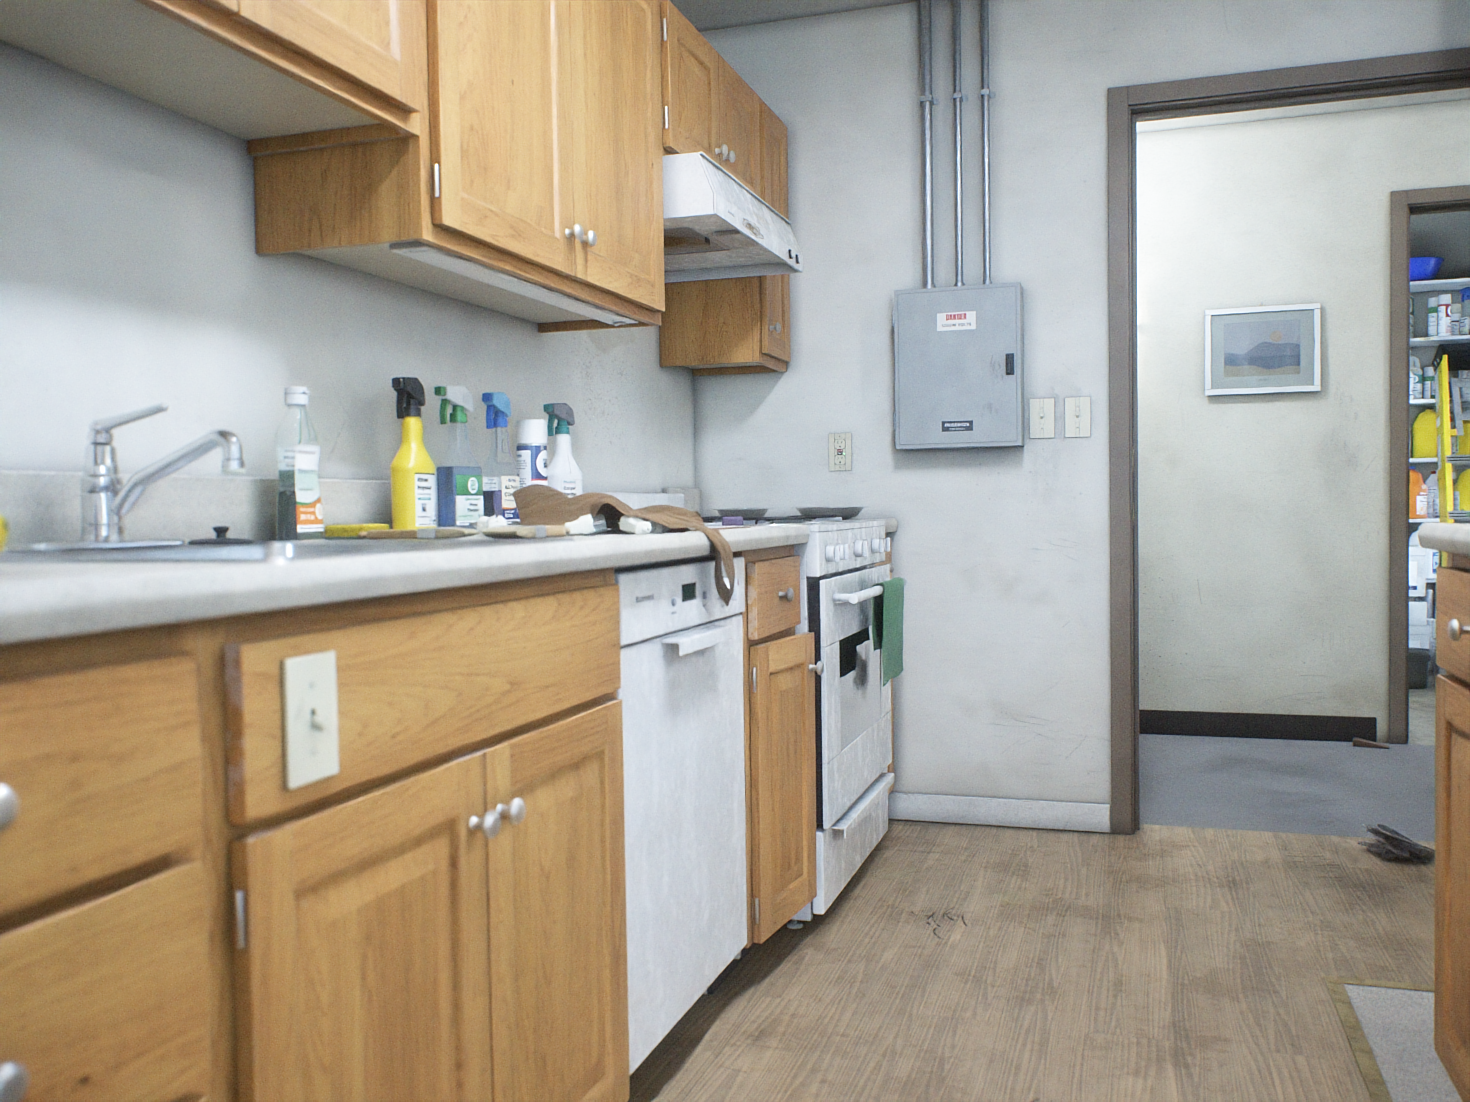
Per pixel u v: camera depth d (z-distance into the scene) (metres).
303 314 2.091
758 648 2.420
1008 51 3.595
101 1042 0.887
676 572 2.028
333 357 2.168
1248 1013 2.313
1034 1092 2.017
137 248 1.745
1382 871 3.177
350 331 2.215
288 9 1.557
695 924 2.125
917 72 3.677
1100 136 3.527
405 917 1.257
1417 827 3.594
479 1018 1.394
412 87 1.823
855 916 2.894
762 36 3.817
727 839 2.291
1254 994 2.402
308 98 1.766
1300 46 3.361
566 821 1.611
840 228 3.766
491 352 2.698
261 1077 1.048
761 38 3.818
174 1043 0.954
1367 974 2.493
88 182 1.664
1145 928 2.782
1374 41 3.306
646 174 2.703
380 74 1.746
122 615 0.888
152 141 1.772
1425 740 4.872
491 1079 1.425
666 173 2.811
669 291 3.625
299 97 1.761
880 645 3.168
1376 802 3.896
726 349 3.579
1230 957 2.598
